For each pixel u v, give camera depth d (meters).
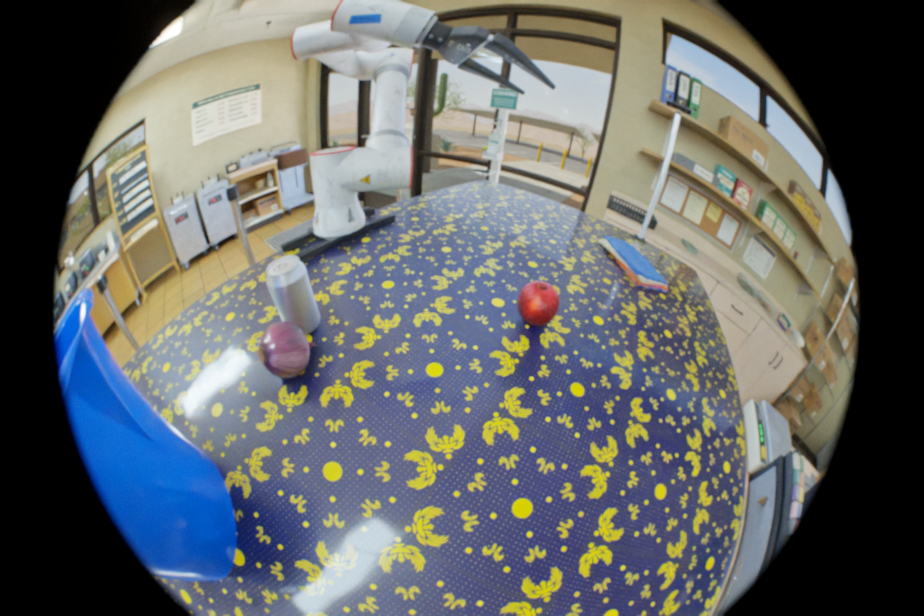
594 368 0.374
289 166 2.624
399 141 0.513
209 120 1.420
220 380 0.270
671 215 1.241
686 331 0.474
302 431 0.253
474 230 0.719
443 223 0.738
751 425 0.248
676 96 0.645
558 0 0.661
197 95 0.988
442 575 0.153
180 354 0.275
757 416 0.245
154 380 0.212
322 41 0.206
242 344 0.330
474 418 0.300
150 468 0.053
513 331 0.423
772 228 0.577
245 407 0.253
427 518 0.202
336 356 0.347
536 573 0.153
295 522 0.166
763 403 0.255
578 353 0.397
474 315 0.444
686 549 0.118
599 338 0.429
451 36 0.202
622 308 0.510
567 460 0.259
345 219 0.568
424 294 0.474
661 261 0.796
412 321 0.418
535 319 0.408
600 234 0.869
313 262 0.528
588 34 1.281
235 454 0.200
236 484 0.172
